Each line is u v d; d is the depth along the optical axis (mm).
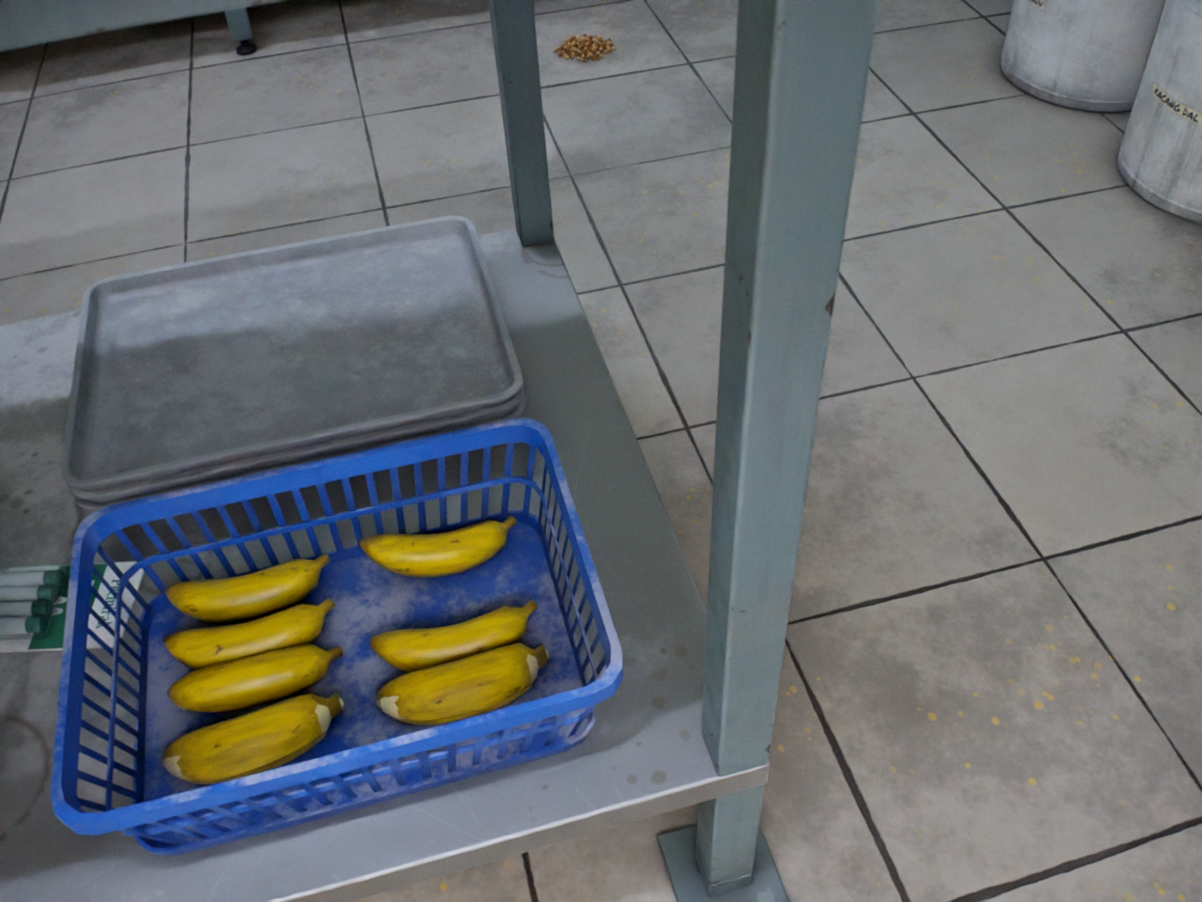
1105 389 1304
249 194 1679
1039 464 1220
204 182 1709
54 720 779
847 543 1149
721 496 553
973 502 1184
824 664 1044
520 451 956
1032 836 917
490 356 1001
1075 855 904
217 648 778
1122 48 1687
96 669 809
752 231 416
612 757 744
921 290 1452
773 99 370
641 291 1473
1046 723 992
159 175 1730
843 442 1255
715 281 1483
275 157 1756
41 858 704
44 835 716
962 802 941
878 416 1284
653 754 745
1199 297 1423
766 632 616
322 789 685
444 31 2067
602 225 1588
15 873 697
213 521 910
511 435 843
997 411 1283
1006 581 1107
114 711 729
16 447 982
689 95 1856
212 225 1621
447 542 839
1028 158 1677
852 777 961
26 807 730
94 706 711
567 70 1937
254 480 806
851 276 1479
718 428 529
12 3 288
